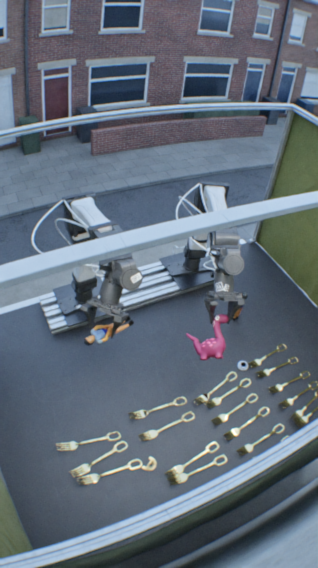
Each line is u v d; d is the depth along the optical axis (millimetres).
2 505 785
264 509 1729
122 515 942
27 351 1294
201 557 823
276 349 1403
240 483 375
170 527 371
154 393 1239
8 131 916
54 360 1284
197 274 1579
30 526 875
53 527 886
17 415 1121
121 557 519
